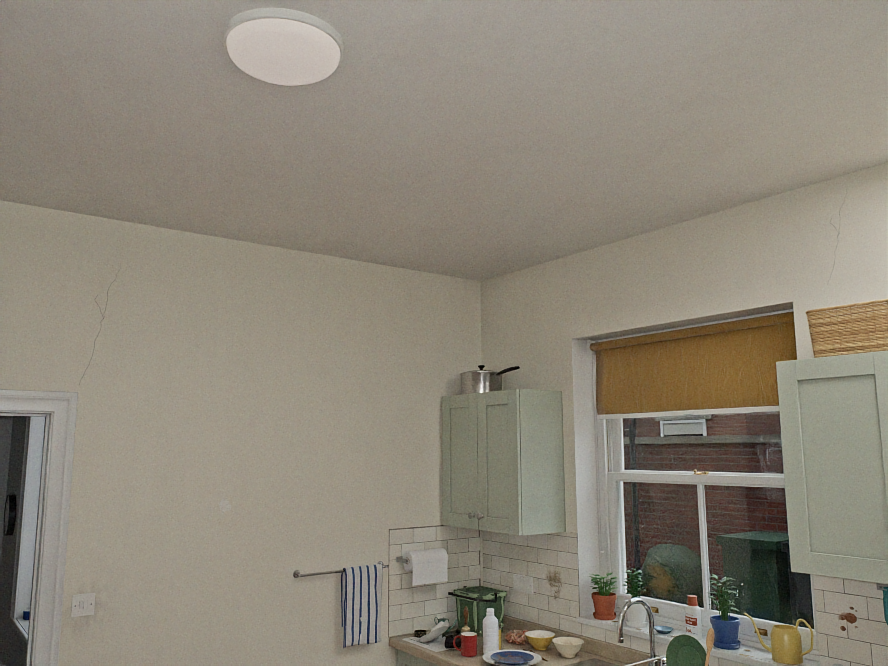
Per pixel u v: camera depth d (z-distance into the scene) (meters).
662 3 1.724
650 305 3.482
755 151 2.580
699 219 3.305
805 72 2.041
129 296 3.308
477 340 4.469
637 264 3.567
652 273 3.489
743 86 2.119
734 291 3.132
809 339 2.853
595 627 3.568
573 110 2.265
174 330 3.407
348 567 3.706
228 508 3.450
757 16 1.777
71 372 3.130
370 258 3.996
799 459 2.519
